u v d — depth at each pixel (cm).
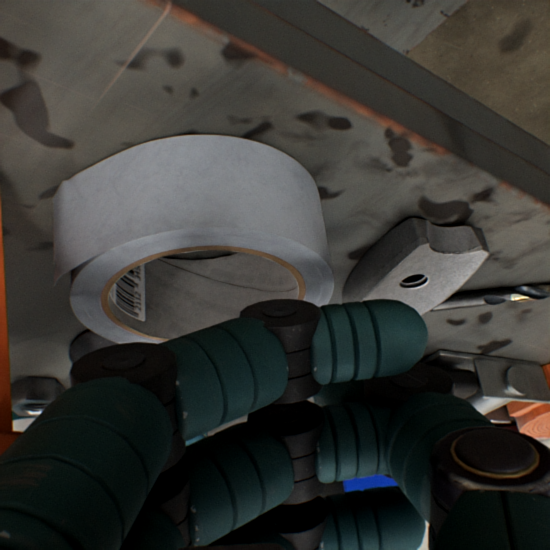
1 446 20.9
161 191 26.2
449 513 18.0
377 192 32.5
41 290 36.7
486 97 137.8
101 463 14.7
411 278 37.7
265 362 20.5
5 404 22.7
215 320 34.0
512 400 50.8
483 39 124.7
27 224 31.6
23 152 27.5
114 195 27.0
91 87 25.0
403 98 30.4
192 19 23.1
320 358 21.6
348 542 23.9
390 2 89.0
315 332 21.6
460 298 41.9
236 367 19.9
